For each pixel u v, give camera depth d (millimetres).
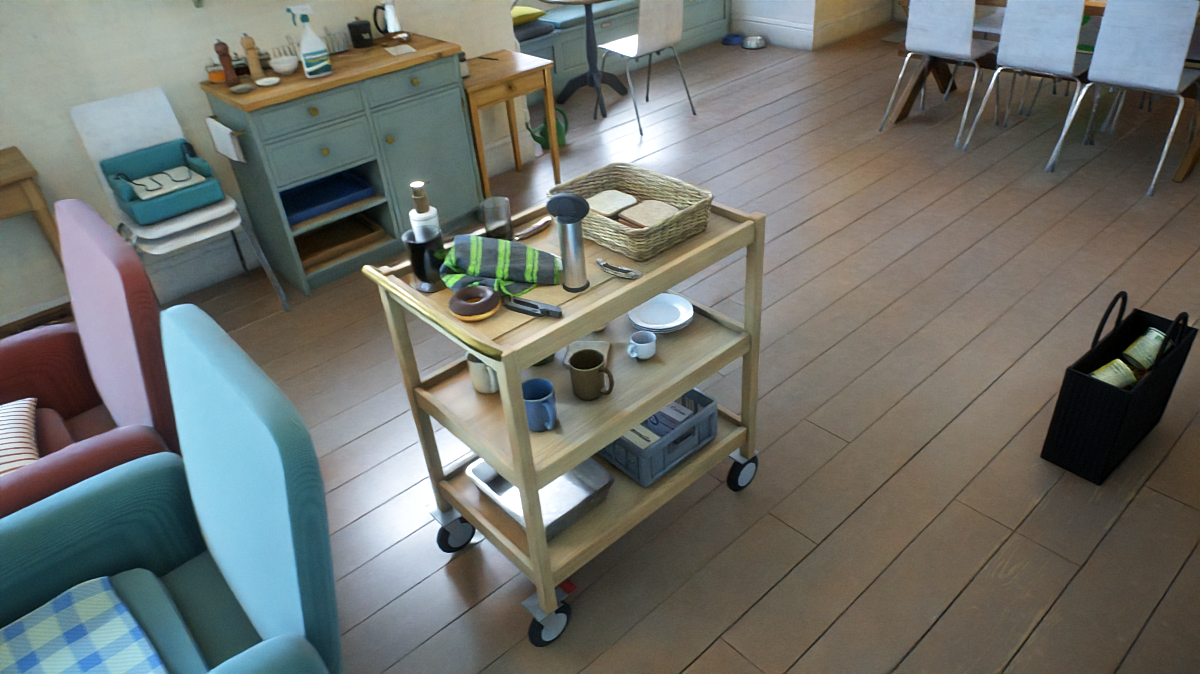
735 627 1948
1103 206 3605
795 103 5069
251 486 1309
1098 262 3213
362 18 3652
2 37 2831
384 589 2126
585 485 2050
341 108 3241
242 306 3447
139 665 1460
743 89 5383
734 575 2076
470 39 4061
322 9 3519
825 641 1898
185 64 3243
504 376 1457
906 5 4249
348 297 3442
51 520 1607
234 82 3165
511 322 1570
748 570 2086
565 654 1922
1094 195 3700
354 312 3334
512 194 4224
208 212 3025
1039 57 3823
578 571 2125
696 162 4394
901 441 2443
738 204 3913
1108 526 2119
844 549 2119
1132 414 2145
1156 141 4148
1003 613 1926
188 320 1503
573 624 1990
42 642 1512
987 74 5245
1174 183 3737
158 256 3453
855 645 1884
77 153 3112
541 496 2030
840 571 2062
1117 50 3544
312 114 3143
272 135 3101
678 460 2069
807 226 3665
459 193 3783
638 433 2079
